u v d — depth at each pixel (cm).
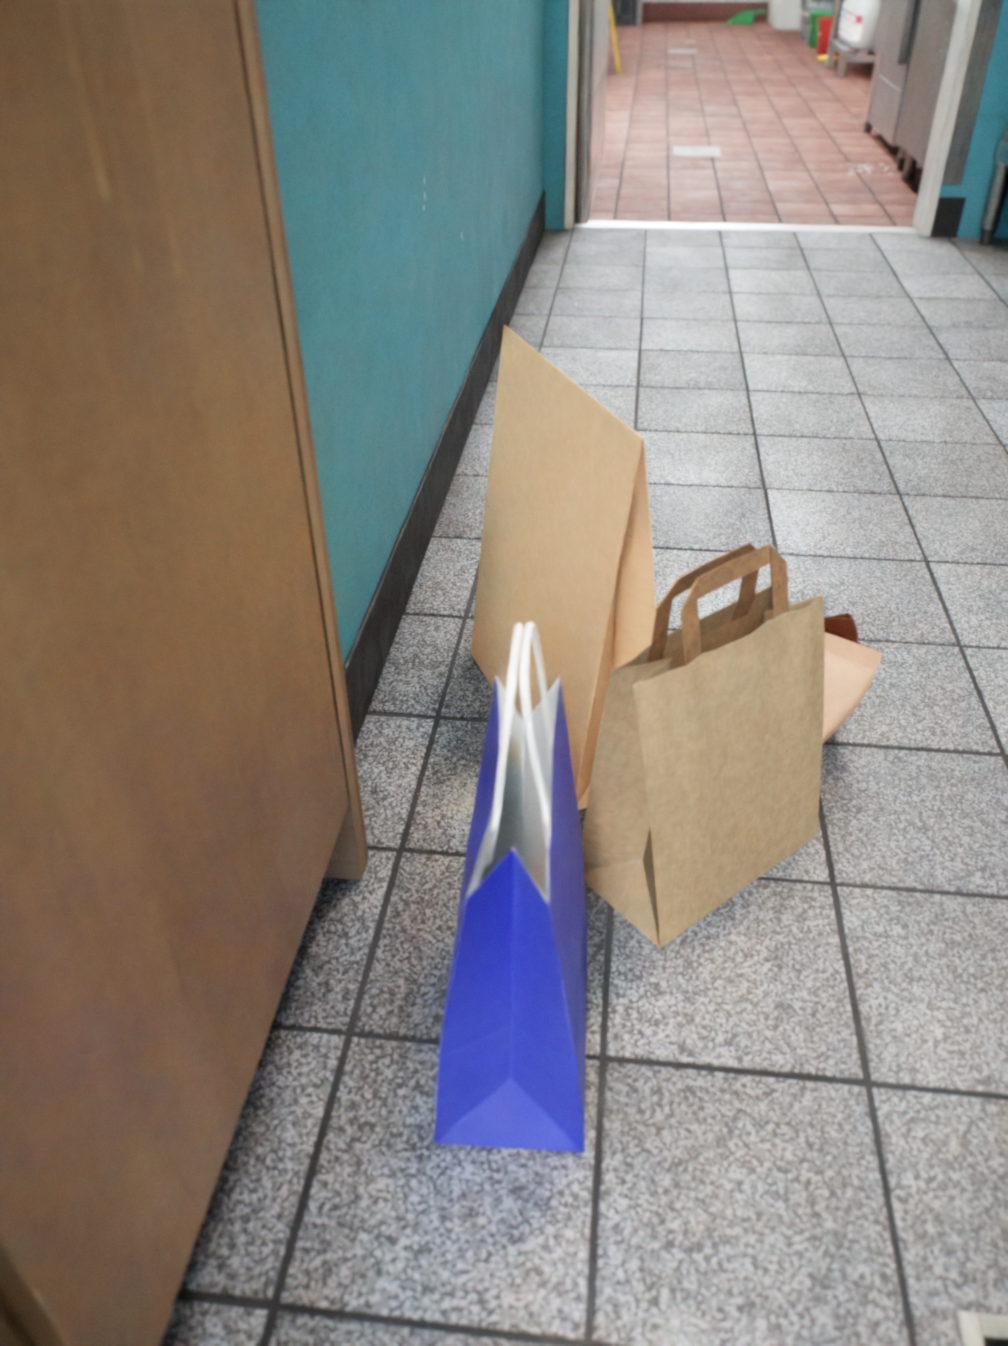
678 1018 84.3
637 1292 67.6
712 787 86.8
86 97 41.0
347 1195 72.8
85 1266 47.0
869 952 89.4
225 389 56.8
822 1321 66.1
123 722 47.4
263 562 64.6
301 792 75.6
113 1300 50.1
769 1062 81.0
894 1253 69.7
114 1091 48.8
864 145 388.5
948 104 262.9
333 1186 73.4
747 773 89.1
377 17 104.7
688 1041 82.5
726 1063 81.0
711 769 85.9
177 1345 65.3
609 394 192.1
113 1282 49.9
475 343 182.0
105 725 45.7
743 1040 82.6
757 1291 67.6
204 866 58.1
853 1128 76.6
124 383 45.5
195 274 52.1
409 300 127.4
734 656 82.9
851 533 149.0
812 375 199.1
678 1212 71.7
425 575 140.5
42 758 40.8
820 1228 70.8
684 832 86.4
